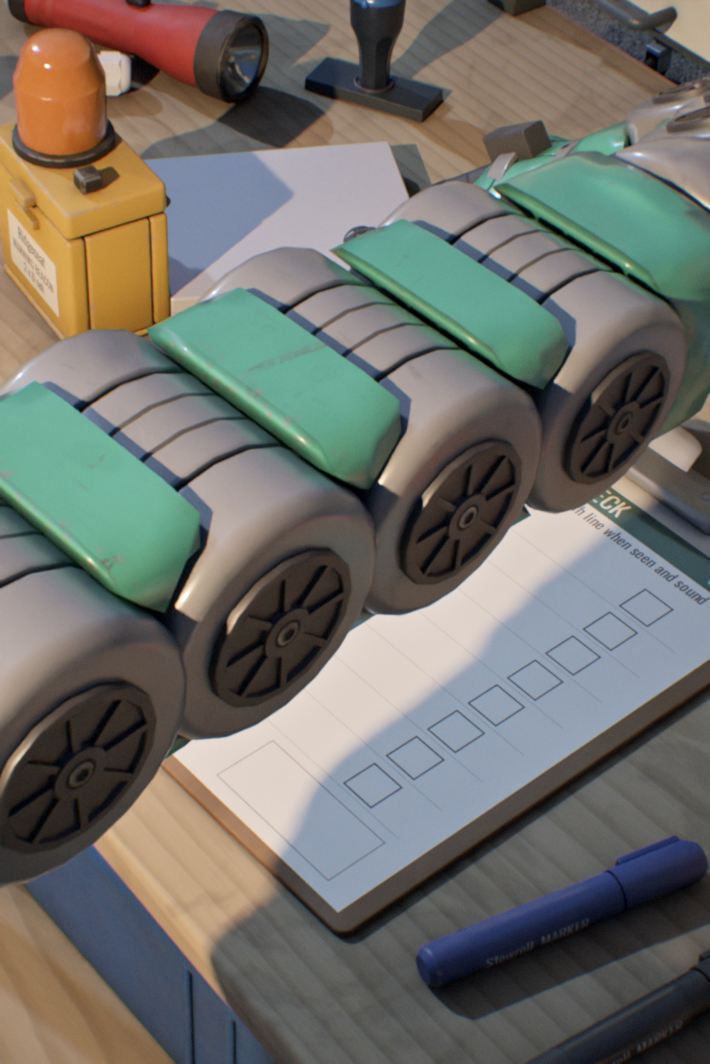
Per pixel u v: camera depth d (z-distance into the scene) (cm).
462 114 131.3
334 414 60.5
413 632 97.4
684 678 95.8
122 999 147.1
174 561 56.3
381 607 64.4
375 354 63.1
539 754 92.2
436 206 70.0
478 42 137.9
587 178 72.3
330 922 85.3
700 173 72.8
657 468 105.1
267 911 86.1
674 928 86.0
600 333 65.9
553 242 69.3
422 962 82.9
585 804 90.7
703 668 96.3
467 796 90.3
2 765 53.7
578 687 95.2
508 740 92.7
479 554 66.3
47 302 112.8
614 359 66.6
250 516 57.3
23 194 109.0
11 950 151.8
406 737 92.7
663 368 68.7
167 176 121.8
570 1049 79.6
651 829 89.8
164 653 56.3
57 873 146.9
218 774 90.8
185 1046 139.4
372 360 63.0
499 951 83.4
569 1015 82.8
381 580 63.3
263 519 57.3
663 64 287.1
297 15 139.8
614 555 101.6
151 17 130.7
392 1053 81.3
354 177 122.3
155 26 130.3
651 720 93.9
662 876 86.0
